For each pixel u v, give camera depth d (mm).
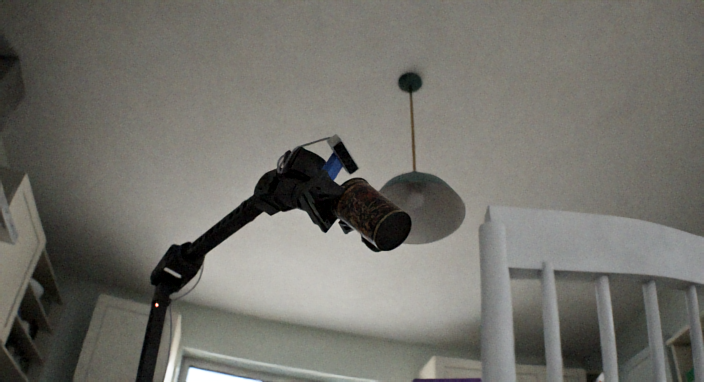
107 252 3345
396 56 2186
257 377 3629
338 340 3821
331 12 2053
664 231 544
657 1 1864
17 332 2765
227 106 2421
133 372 2956
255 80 2310
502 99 2306
